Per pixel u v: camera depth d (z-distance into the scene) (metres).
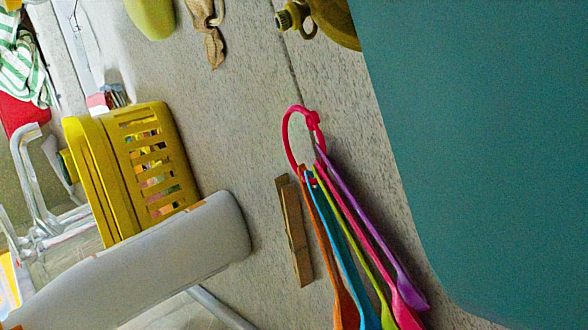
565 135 0.162
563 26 0.152
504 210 0.190
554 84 0.160
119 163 0.854
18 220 2.584
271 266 0.722
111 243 1.072
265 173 0.645
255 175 0.673
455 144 0.200
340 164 0.497
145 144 0.866
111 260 0.720
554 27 0.154
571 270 0.175
